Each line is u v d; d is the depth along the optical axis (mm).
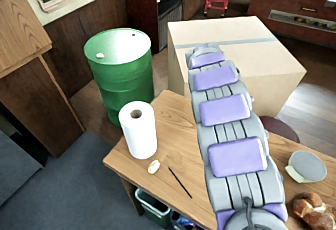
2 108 1550
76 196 1783
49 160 2013
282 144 880
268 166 279
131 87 1797
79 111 2426
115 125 2283
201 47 495
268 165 280
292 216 697
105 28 2646
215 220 692
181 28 1853
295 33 2824
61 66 2293
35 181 1877
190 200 736
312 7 2532
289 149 864
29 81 1456
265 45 1654
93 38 1838
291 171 744
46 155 2050
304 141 2112
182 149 872
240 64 1493
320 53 3126
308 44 3294
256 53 1582
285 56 1552
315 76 2778
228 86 348
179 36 1761
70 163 1989
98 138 2174
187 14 3565
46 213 1697
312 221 637
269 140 894
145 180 786
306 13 2605
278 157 841
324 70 2858
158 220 1451
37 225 1640
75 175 1909
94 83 2747
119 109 2007
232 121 310
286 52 1586
